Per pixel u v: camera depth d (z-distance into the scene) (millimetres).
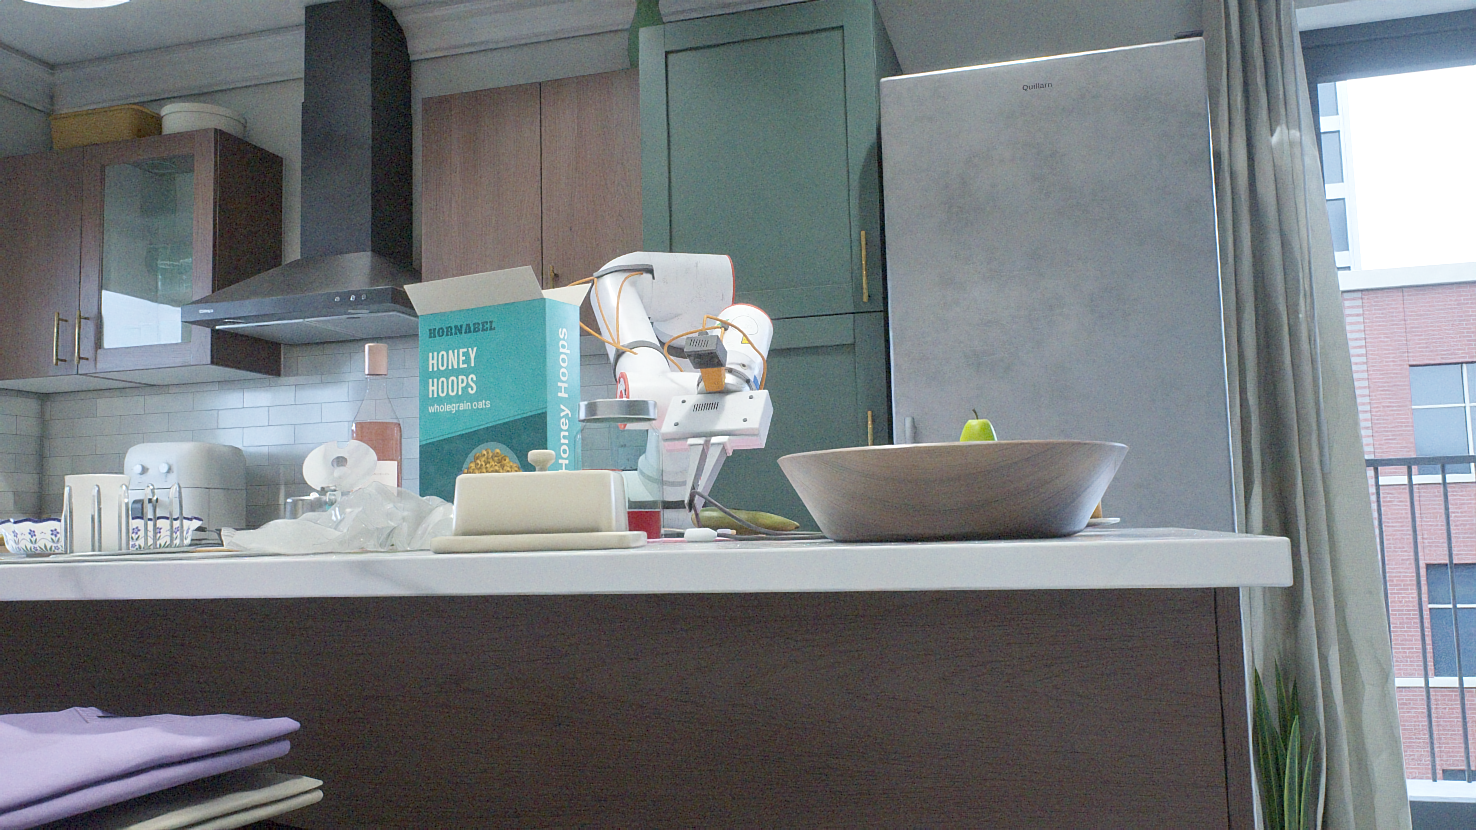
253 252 3792
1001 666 1016
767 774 1065
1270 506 3003
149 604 1266
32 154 3840
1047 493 914
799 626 1068
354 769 1181
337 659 1197
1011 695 1012
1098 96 2572
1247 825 953
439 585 881
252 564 927
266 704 1215
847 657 1054
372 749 1177
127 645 1269
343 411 3820
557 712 1126
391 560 894
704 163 2938
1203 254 2484
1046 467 902
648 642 1106
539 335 1286
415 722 1166
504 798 1133
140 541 1629
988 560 772
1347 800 2784
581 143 3294
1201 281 2481
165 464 3534
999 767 1010
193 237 3639
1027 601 1015
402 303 3312
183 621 1252
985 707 1017
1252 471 2903
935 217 2648
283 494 3857
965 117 2649
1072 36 3282
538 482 987
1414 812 3043
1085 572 754
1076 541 770
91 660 1280
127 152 3733
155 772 800
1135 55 2557
